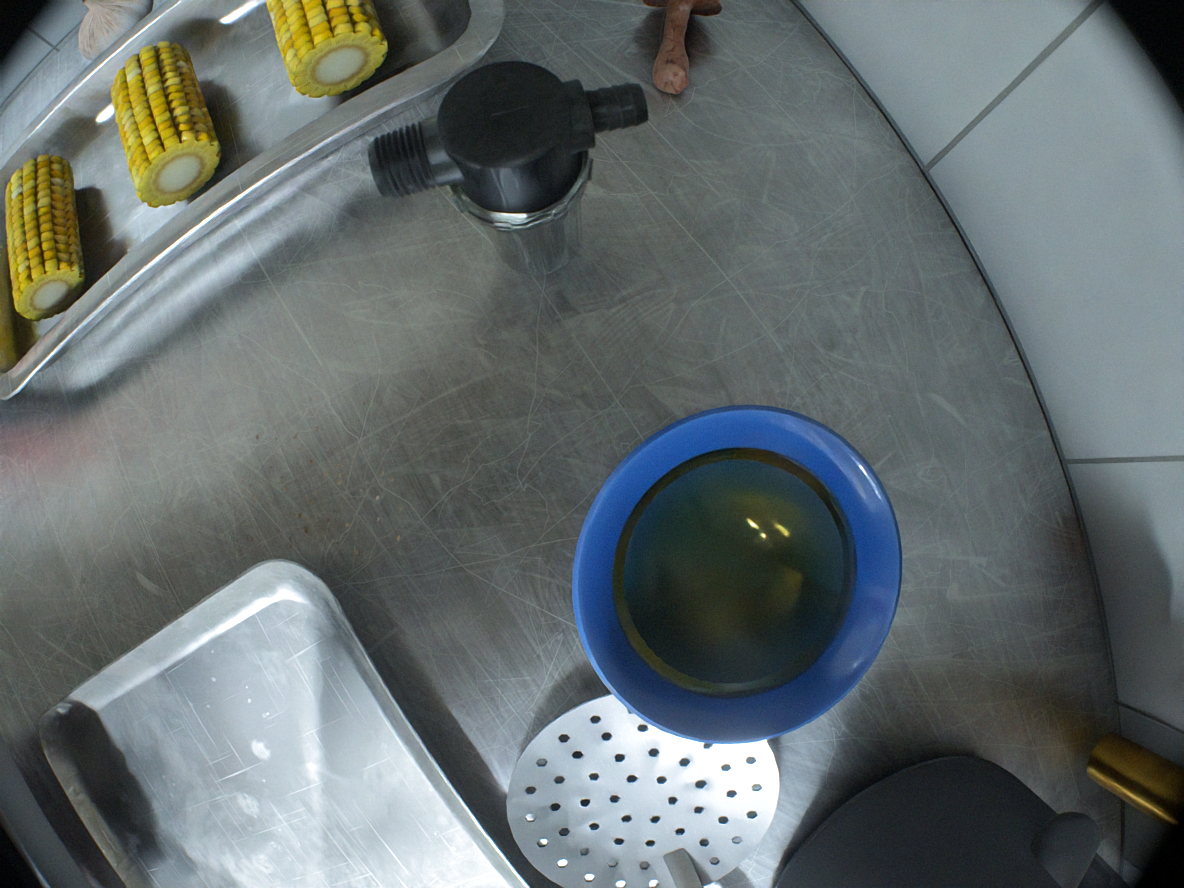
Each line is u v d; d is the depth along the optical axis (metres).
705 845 0.230
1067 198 0.159
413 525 0.241
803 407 0.236
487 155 0.146
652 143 0.241
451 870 0.235
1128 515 0.192
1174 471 0.155
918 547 0.234
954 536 0.233
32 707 0.250
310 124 0.206
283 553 0.243
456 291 0.242
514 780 0.224
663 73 0.228
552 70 0.243
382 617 0.241
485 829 0.238
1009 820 0.161
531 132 0.146
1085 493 0.221
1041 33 0.123
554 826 0.230
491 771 0.238
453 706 0.240
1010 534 0.232
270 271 0.246
